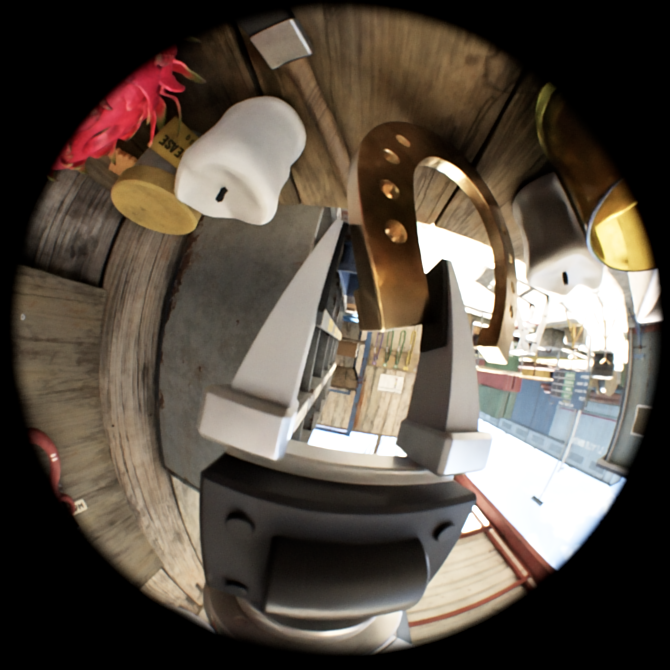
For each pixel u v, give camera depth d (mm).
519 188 80
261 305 289
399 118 70
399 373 3215
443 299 55
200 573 219
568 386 2186
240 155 62
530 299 1778
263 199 87
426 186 126
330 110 69
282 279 290
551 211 58
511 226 124
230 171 67
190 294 303
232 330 289
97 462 98
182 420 283
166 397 289
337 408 3232
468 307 2956
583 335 1564
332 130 82
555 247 60
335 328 878
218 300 296
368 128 84
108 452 131
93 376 133
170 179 75
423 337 63
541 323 1510
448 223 164
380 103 62
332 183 149
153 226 120
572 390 2029
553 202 54
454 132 66
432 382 53
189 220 116
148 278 258
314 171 136
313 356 535
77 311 102
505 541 648
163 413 287
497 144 57
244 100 59
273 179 82
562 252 56
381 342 3154
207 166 60
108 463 122
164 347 298
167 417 286
